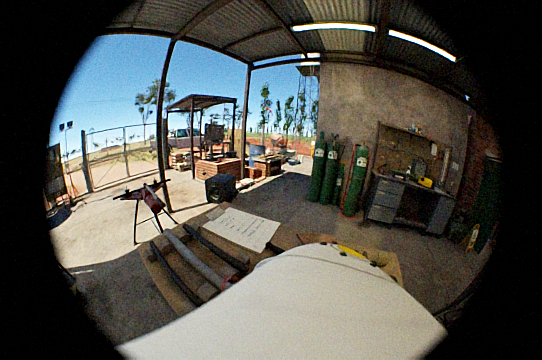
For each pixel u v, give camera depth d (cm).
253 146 446.6
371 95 180.2
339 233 177.4
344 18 76.2
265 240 51.5
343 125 225.3
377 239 157.1
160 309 52.2
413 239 140.2
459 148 94.8
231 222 60.5
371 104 186.4
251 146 450.8
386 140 189.9
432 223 127.3
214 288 26.9
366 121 201.7
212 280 27.9
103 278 38.3
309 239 53.4
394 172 168.0
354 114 208.8
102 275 40.0
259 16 96.2
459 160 100.2
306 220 208.7
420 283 66.6
